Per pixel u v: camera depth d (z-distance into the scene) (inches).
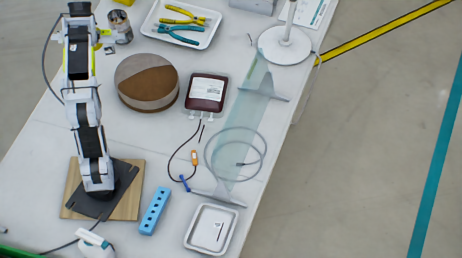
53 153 82.36
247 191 80.55
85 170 73.00
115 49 89.94
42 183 80.44
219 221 78.49
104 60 89.05
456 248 107.67
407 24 128.63
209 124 84.82
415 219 109.78
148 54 83.46
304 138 116.36
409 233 108.61
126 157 82.33
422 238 108.26
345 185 112.30
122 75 81.84
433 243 107.94
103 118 84.86
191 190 79.96
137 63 81.86
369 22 128.68
